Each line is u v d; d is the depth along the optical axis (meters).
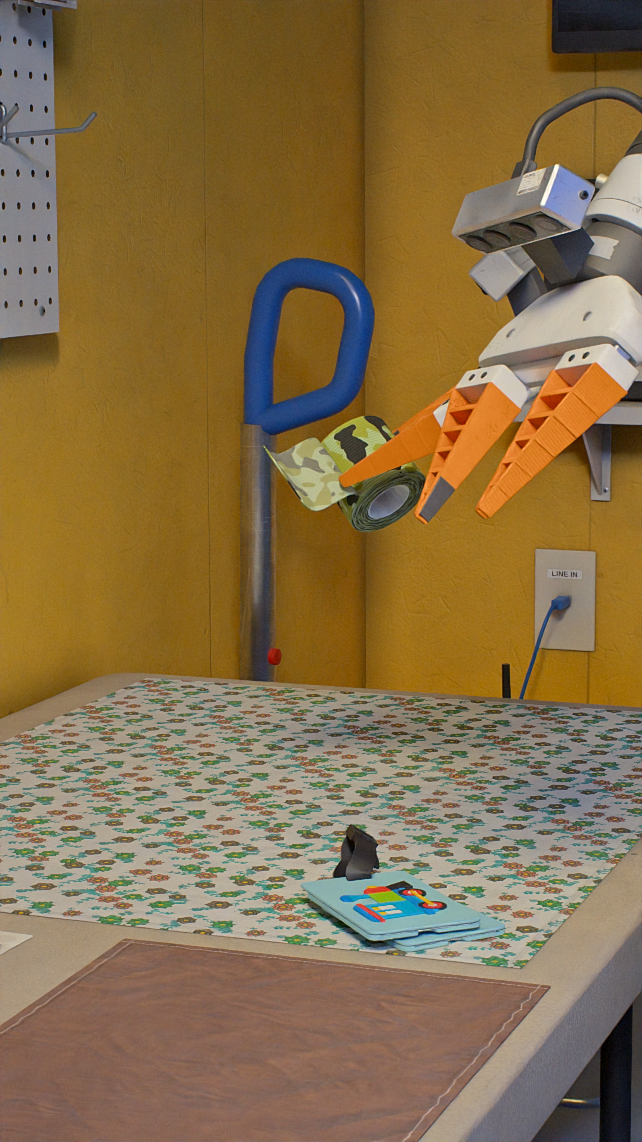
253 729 1.841
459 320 2.689
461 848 1.496
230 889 1.408
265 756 1.750
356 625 2.751
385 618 2.772
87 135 2.037
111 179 2.085
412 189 2.686
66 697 1.969
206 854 1.485
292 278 2.175
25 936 1.320
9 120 1.696
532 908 1.367
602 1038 1.282
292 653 2.560
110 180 2.084
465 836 1.524
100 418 2.088
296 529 2.554
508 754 1.752
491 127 2.644
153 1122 1.049
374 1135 1.033
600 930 1.327
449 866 1.455
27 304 1.893
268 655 2.246
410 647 2.766
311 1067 1.115
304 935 1.318
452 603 2.740
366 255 2.716
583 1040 1.241
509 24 2.620
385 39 2.672
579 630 2.688
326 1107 1.065
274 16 2.424
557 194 1.159
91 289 2.059
